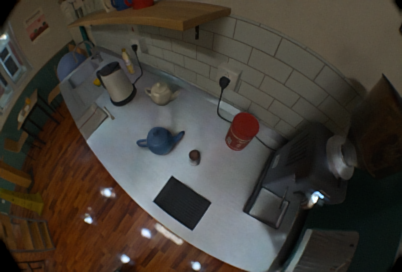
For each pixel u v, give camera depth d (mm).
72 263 583
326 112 349
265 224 450
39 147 1196
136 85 756
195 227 440
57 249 589
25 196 545
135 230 1060
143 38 575
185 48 518
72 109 650
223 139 621
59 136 1428
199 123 652
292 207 481
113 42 769
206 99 717
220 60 478
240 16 303
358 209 184
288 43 284
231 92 580
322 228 290
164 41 541
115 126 614
